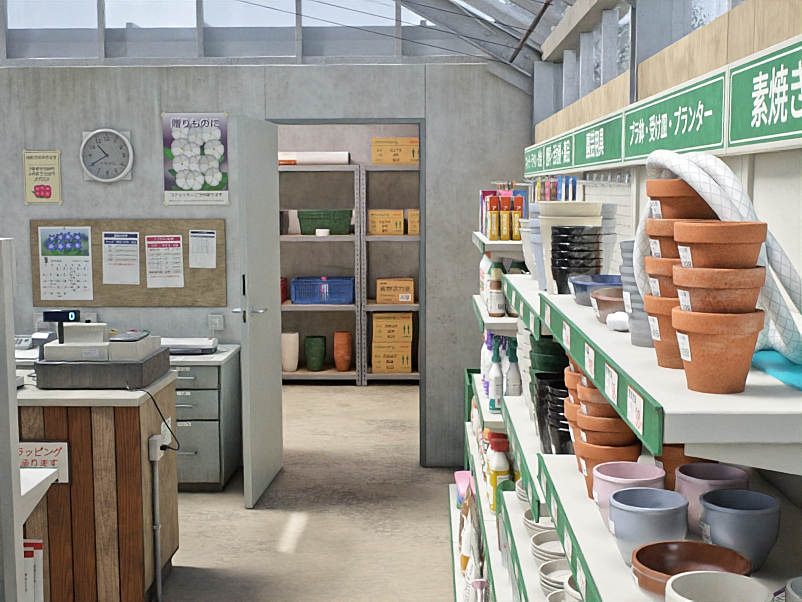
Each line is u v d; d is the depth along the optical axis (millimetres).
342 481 5937
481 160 6049
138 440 3973
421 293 6132
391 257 9176
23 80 6066
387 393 8481
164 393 4355
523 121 6021
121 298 6168
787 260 930
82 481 3992
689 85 1916
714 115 1748
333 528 5117
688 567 1139
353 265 9191
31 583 2663
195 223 6112
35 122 6090
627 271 1138
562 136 3752
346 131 9073
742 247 862
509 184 4820
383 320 8779
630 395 929
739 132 1607
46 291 6174
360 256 9159
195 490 5743
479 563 4147
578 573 1257
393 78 6015
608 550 1278
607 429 1446
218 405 5662
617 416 1451
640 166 2549
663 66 2665
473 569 3715
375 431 7157
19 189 6133
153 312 6188
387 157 8651
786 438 819
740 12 2004
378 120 6035
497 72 5951
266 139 5740
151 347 4307
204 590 4333
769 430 819
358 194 8628
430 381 6190
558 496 1505
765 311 946
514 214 3650
